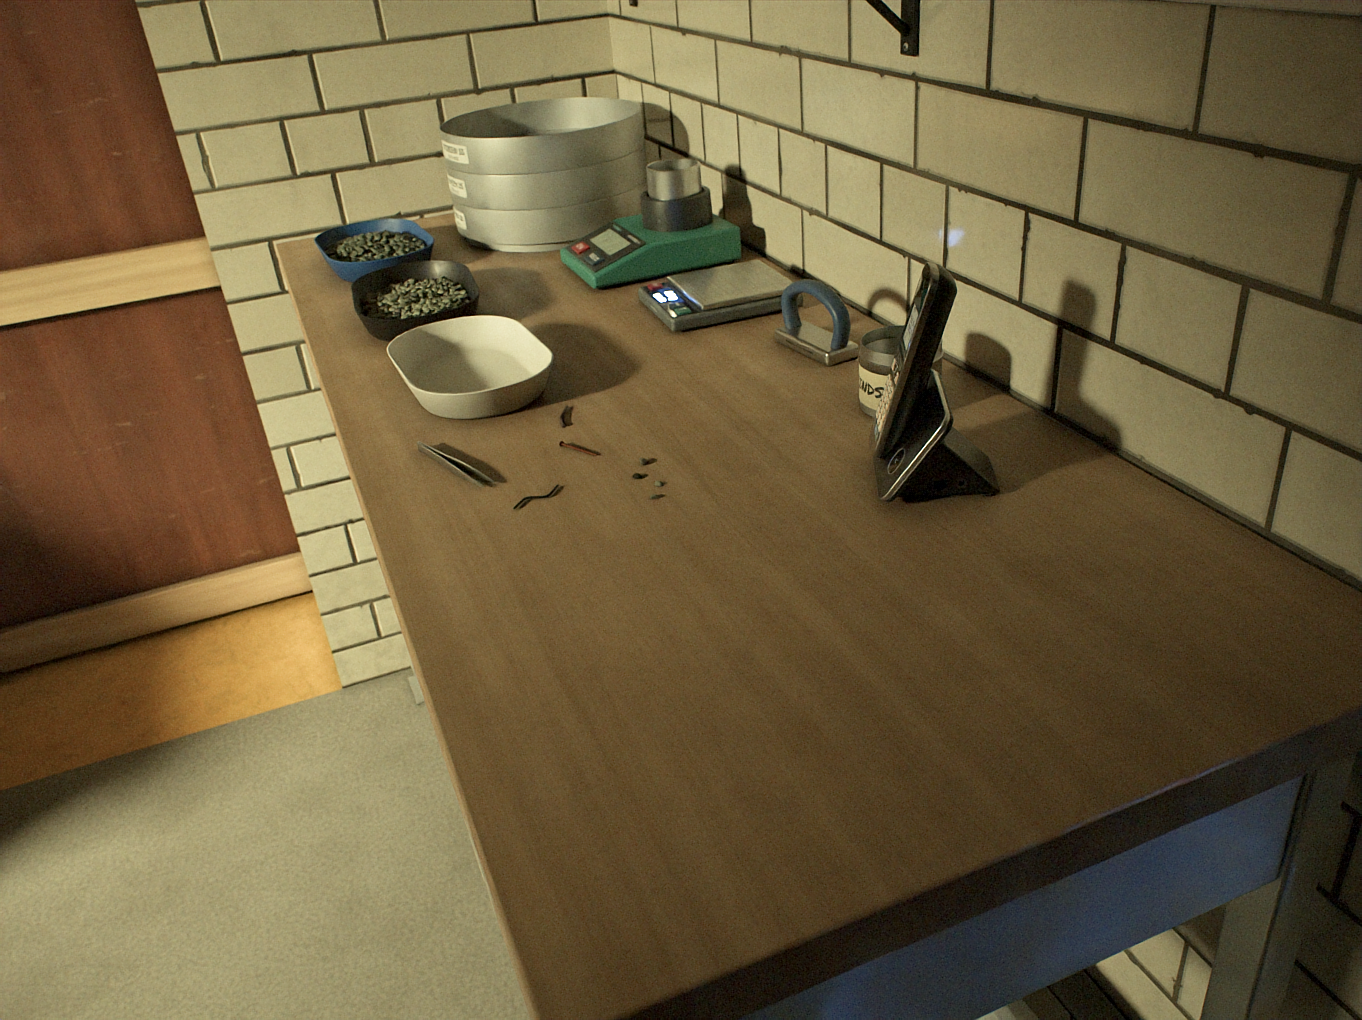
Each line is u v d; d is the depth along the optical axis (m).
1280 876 0.777
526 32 1.790
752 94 1.414
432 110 1.786
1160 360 0.873
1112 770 0.622
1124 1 0.813
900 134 1.127
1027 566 0.805
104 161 1.992
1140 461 0.924
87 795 1.978
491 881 0.587
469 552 0.882
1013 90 0.951
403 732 2.062
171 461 2.271
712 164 1.589
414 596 0.832
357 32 1.695
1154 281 0.857
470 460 1.025
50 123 1.935
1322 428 0.750
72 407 2.152
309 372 1.894
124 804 1.950
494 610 0.807
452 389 1.169
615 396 1.128
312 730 2.087
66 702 2.221
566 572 0.845
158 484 2.281
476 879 1.740
